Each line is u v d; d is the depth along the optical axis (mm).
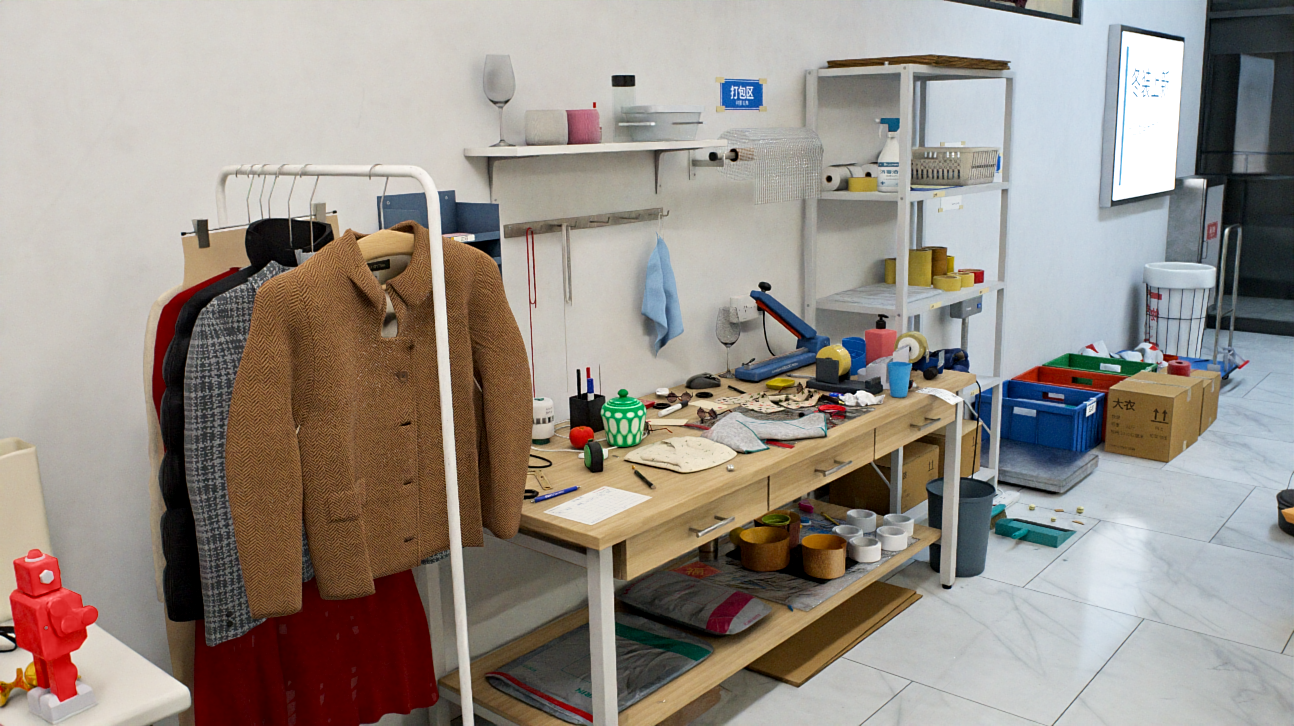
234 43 2200
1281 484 4580
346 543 1736
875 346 3578
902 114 3564
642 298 3285
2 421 1949
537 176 2893
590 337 3130
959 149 4017
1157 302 6820
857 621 3390
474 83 2691
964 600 3556
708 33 3368
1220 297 6053
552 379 3033
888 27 4211
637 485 2485
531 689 2640
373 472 1802
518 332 1986
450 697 2698
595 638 2282
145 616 2205
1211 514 4258
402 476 1839
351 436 1729
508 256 2850
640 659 2782
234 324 1814
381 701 2343
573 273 3044
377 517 1820
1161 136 6913
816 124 3811
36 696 1535
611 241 3148
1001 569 3794
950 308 4795
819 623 3383
